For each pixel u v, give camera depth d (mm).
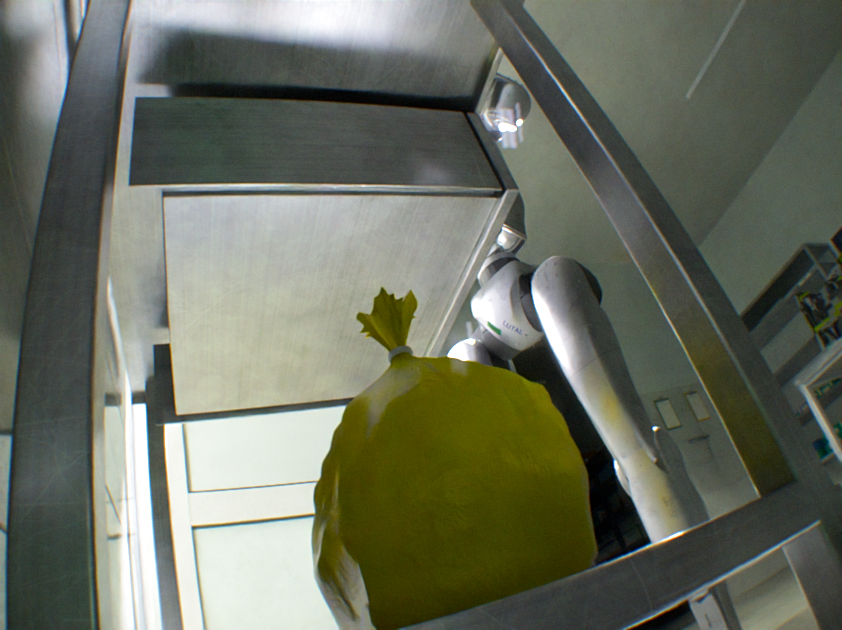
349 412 474
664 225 428
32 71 387
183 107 628
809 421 4124
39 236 265
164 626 819
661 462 769
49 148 459
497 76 986
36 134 410
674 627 3554
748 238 4677
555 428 415
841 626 272
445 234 740
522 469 373
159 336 969
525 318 1015
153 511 923
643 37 3184
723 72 3565
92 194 290
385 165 661
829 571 284
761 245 4551
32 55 383
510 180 708
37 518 191
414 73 730
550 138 3625
